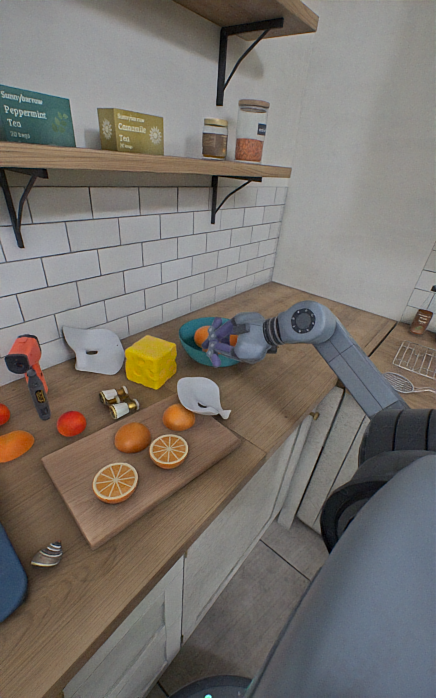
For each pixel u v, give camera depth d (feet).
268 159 4.123
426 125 3.506
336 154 4.166
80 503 1.744
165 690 3.264
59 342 2.853
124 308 3.268
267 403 2.705
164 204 3.116
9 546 1.530
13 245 2.256
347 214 4.366
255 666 3.477
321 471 3.925
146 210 2.986
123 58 2.330
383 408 1.850
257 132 2.987
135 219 2.934
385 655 0.268
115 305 3.164
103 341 3.005
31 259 2.387
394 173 3.856
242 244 4.411
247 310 4.340
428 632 0.284
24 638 1.303
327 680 0.252
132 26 2.289
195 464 2.030
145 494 1.823
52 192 2.309
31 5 1.845
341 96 3.888
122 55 2.317
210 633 3.683
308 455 3.887
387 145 3.792
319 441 3.685
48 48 1.982
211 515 1.842
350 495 0.688
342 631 0.280
